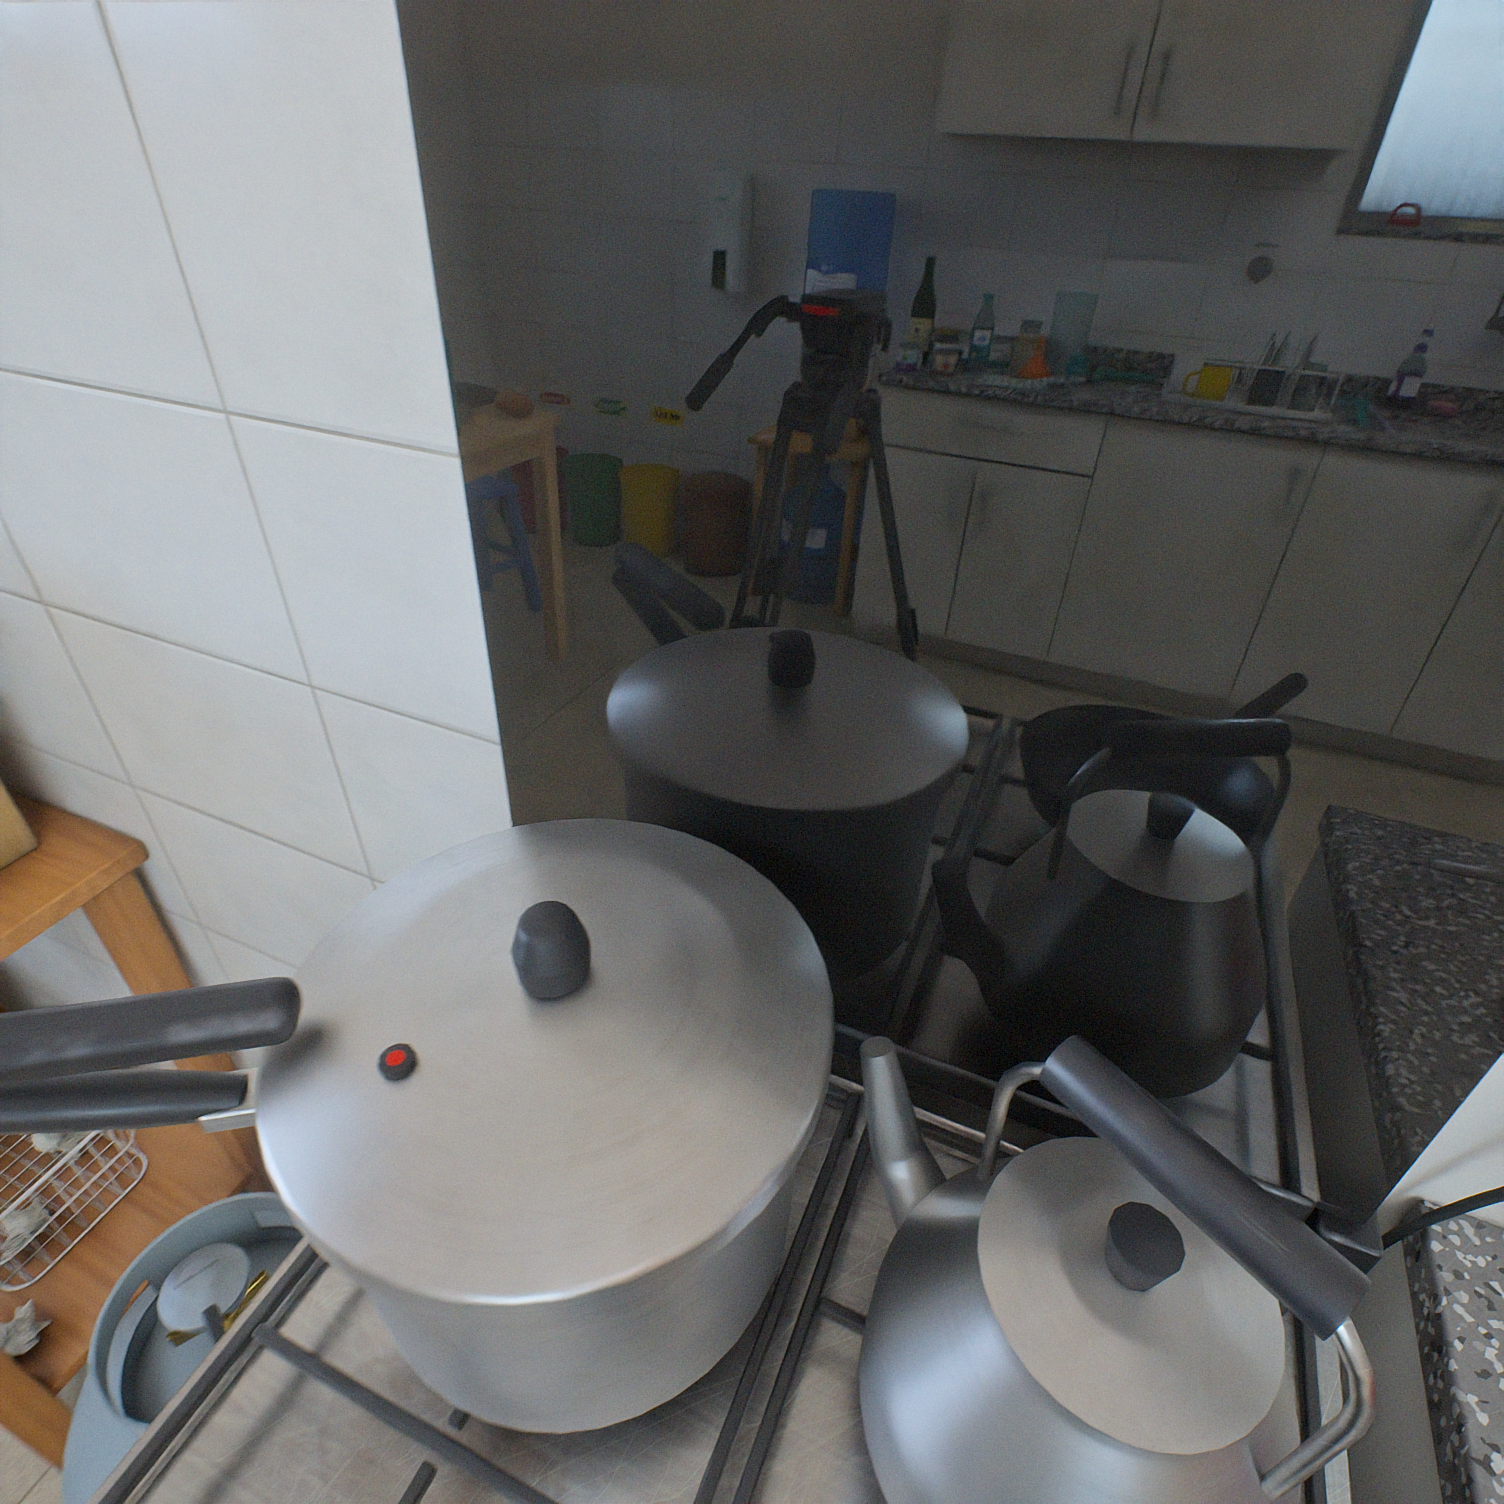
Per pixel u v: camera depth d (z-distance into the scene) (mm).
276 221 459
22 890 865
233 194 460
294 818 778
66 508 669
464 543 525
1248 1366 299
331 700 663
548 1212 302
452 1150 314
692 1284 342
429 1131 320
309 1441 417
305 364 501
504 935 391
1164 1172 277
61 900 863
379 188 425
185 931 1016
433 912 404
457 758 638
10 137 500
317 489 550
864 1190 520
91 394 588
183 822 870
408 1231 299
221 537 613
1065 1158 357
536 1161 312
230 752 762
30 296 562
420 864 444
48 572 727
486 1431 422
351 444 519
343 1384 402
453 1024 354
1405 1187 497
